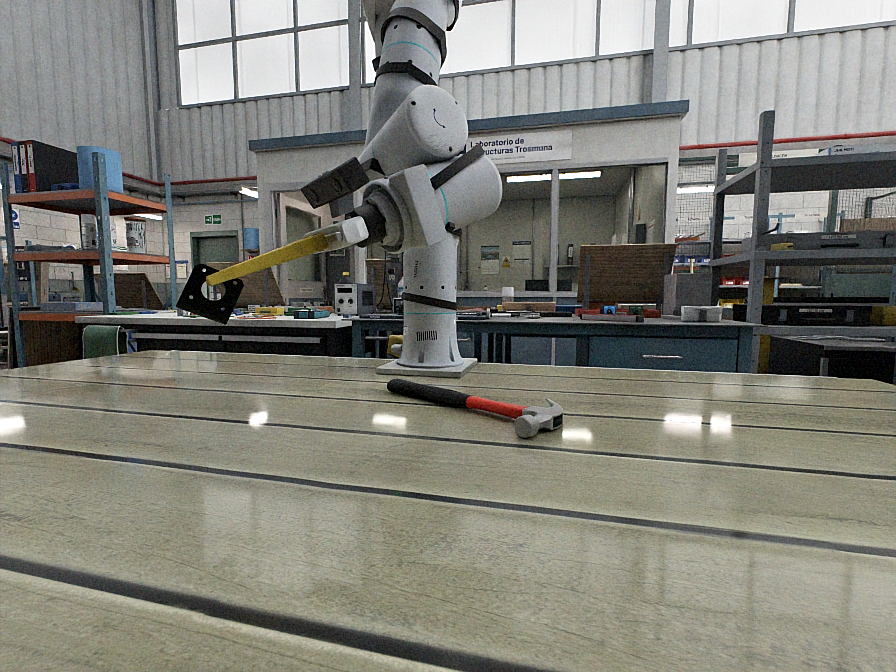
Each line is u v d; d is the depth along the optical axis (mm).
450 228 577
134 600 243
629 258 2189
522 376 917
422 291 935
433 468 429
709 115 6246
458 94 7030
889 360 1947
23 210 6245
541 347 4085
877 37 5723
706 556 285
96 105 7273
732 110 6175
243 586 255
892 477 409
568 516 336
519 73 6787
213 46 8016
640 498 366
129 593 249
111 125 7529
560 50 6667
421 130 557
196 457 458
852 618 230
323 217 5583
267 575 265
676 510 346
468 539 305
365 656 206
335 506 352
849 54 5808
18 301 2464
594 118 3754
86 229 2334
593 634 219
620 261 2207
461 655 206
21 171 2371
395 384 748
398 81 671
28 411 638
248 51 7864
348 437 523
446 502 359
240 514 339
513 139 3967
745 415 620
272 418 603
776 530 317
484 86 6926
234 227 8136
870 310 1581
